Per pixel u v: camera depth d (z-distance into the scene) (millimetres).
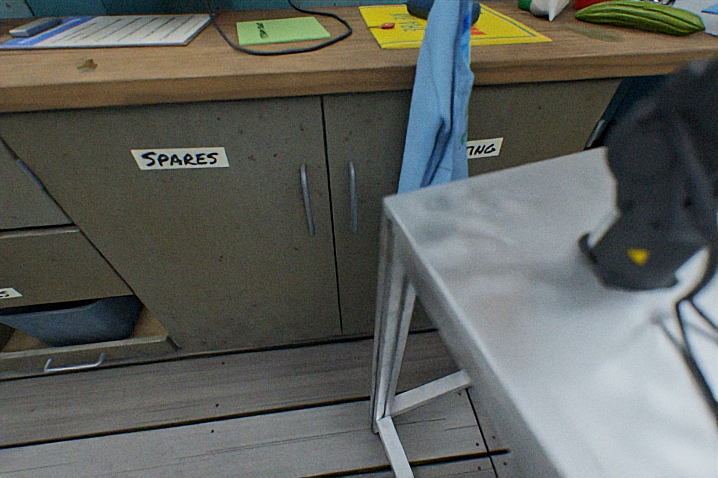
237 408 940
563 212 321
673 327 232
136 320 1003
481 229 305
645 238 225
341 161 563
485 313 241
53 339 909
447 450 864
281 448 870
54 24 602
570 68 481
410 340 1084
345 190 609
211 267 714
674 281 248
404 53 483
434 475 825
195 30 575
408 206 329
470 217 317
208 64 456
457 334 257
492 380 219
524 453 208
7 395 970
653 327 232
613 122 814
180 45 517
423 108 435
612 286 255
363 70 447
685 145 178
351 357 1045
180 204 586
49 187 530
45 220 575
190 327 871
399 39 522
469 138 562
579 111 550
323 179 585
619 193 220
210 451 867
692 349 214
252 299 816
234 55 483
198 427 907
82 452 867
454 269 271
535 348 222
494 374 215
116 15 668
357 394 965
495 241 293
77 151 494
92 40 535
